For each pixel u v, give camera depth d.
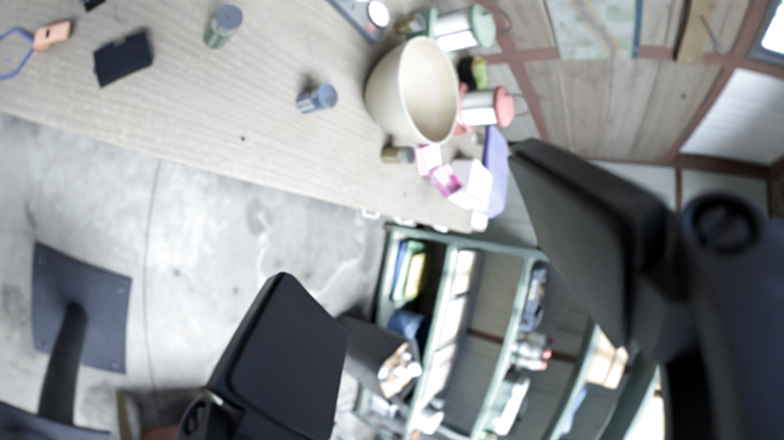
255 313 0.052
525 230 1.628
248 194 1.031
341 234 1.469
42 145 0.312
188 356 0.788
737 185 0.730
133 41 0.151
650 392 0.626
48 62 0.078
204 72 0.241
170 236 0.768
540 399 1.279
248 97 0.294
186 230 0.822
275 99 0.325
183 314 0.796
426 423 1.286
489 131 1.017
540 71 0.788
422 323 1.774
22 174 0.246
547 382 1.291
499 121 0.567
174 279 0.777
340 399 1.524
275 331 0.052
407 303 1.874
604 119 0.934
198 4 0.209
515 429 1.198
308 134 0.374
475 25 0.435
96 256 0.517
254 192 1.053
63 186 0.405
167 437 0.588
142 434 0.497
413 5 0.535
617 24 0.447
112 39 0.138
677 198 1.028
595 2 0.419
